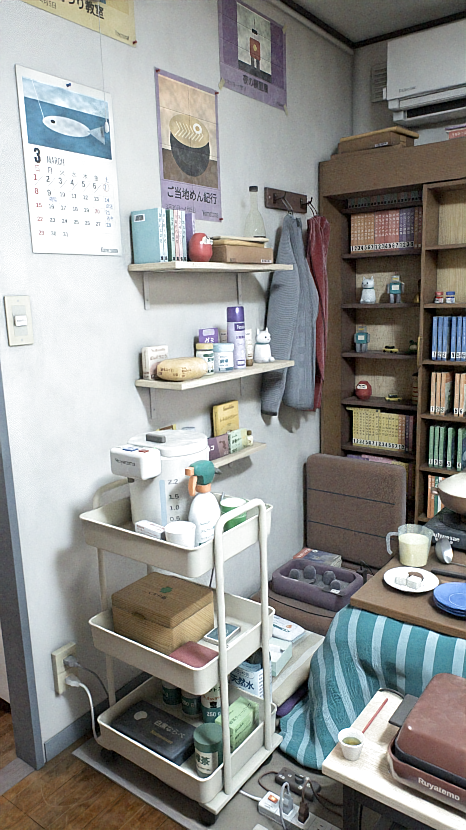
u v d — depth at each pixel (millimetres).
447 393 2495
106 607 1638
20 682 1642
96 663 1828
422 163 2335
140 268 1751
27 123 1476
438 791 1072
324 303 2496
